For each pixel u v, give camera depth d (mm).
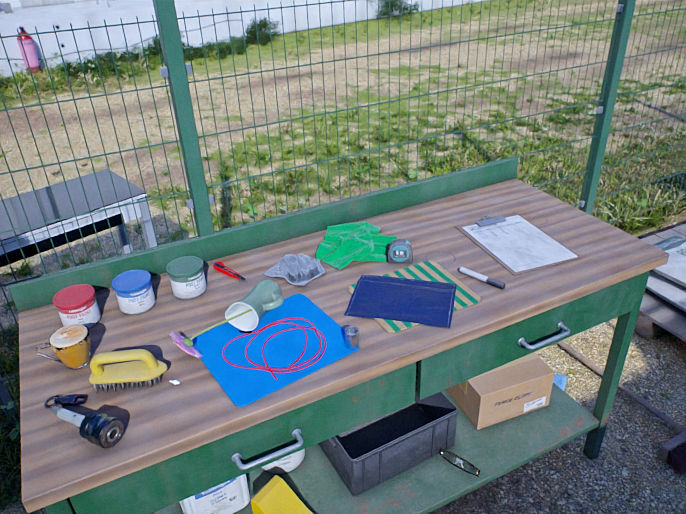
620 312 1686
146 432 1136
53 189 2504
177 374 1279
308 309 1466
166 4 1835
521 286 1526
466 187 2045
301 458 1878
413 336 1362
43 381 1276
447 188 2006
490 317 1415
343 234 1793
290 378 1248
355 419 1349
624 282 1622
